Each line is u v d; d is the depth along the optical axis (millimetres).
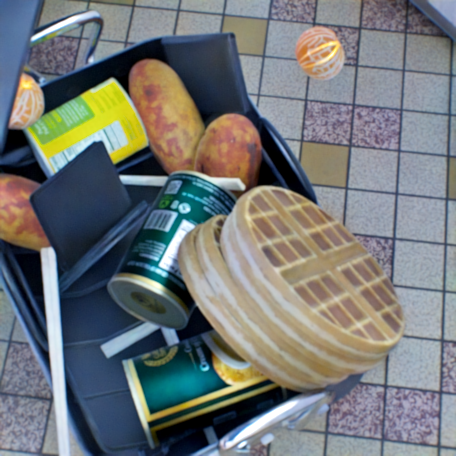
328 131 1115
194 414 880
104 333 1006
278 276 785
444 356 998
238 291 811
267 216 849
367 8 1190
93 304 1020
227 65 990
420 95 1135
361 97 1134
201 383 877
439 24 1172
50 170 993
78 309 1017
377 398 979
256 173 993
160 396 873
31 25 893
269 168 1063
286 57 1159
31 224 936
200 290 829
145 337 1004
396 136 1111
